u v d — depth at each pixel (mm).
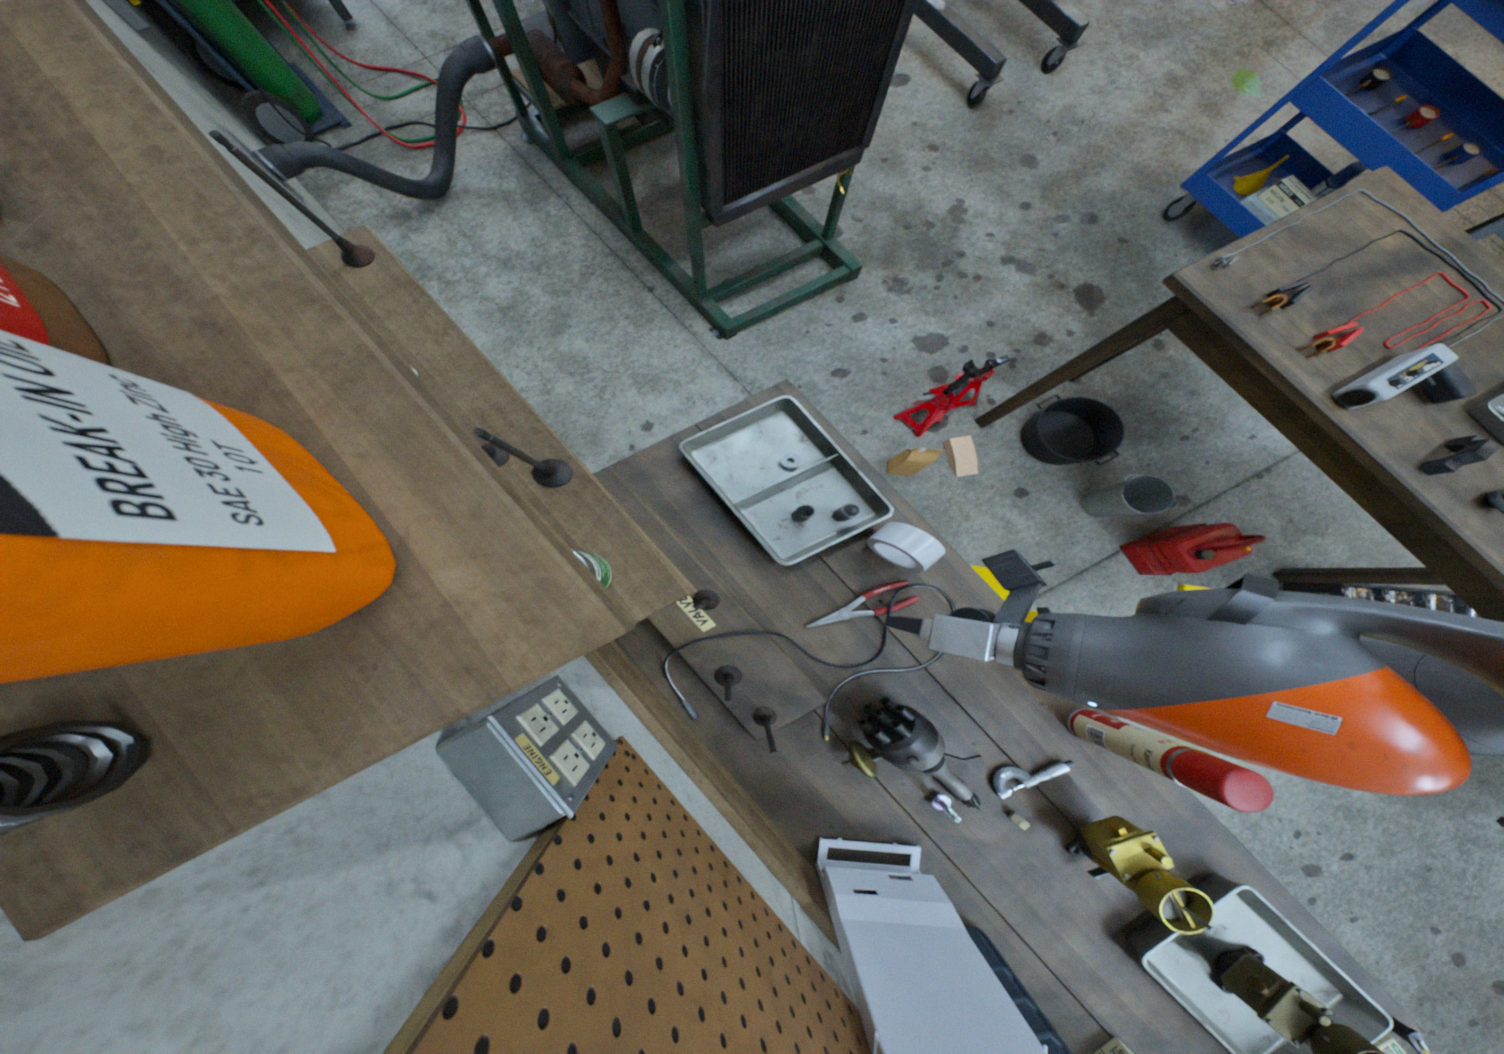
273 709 123
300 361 136
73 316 132
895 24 949
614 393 1619
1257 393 910
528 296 1660
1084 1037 582
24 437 68
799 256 1635
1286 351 822
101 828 119
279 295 139
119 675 124
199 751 122
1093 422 1616
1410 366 763
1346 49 1192
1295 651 239
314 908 167
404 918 188
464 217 1695
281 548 94
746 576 649
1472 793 1505
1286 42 1876
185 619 83
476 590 129
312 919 165
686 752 540
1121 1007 588
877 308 1683
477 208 1701
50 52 148
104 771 116
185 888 145
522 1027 176
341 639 126
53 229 140
